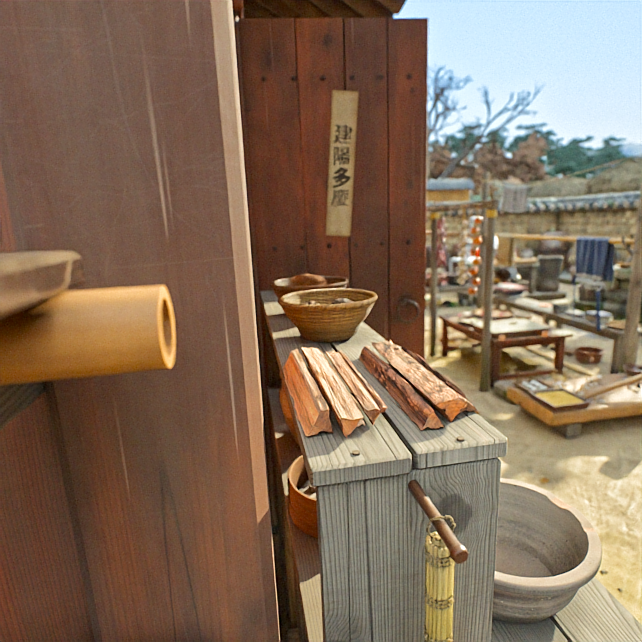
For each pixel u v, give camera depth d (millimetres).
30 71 311
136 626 423
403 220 1818
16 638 472
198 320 369
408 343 1940
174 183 343
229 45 338
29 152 322
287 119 1692
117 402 373
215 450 397
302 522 896
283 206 1763
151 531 404
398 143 1748
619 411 2786
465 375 3959
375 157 1750
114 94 323
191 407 385
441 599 421
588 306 5710
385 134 1733
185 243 354
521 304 4945
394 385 625
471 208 3521
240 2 1544
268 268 1813
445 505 496
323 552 480
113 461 384
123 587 412
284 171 1734
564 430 2786
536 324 3701
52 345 236
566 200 9755
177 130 335
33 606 468
